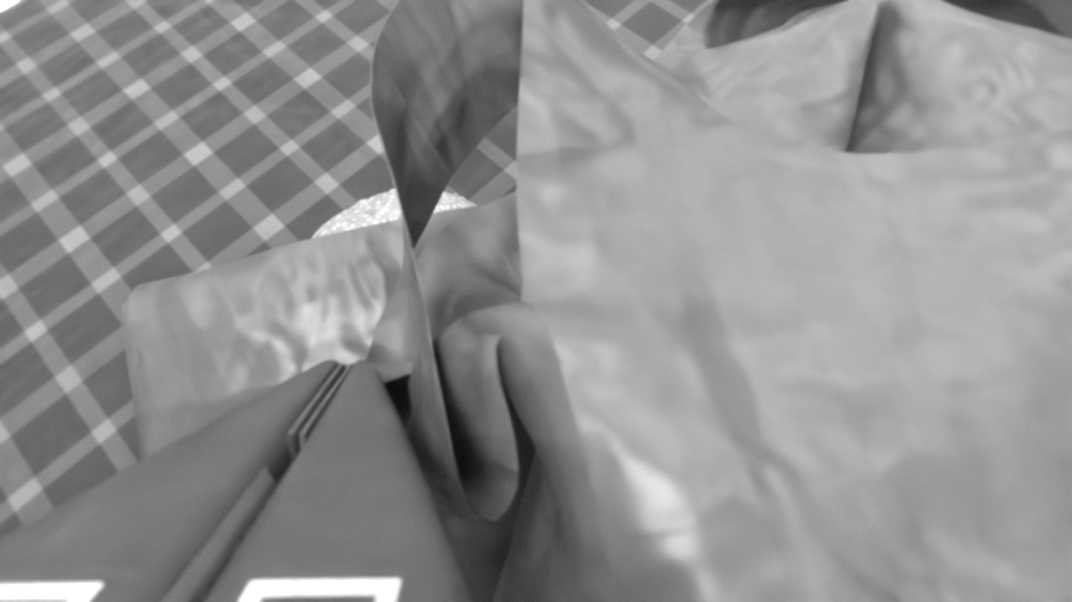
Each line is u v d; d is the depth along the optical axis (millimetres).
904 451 104
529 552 117
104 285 226
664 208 121
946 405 107
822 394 104
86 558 71
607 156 125
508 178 240
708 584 77
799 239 119
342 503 82
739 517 80
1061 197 116
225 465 92
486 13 159
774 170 129
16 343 217
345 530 77
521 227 110
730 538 78
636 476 81
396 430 103
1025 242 115
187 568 73
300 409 112
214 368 169
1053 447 106
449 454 104
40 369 212
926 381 108
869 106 188
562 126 122
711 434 86
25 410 206
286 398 114
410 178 154
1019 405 106
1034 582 102
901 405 106
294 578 69
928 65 174
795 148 133
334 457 94
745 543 78
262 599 65
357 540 75
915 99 174
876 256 117
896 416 105
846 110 178
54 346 216
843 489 95
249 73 269
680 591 77
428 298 166
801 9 258
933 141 165
